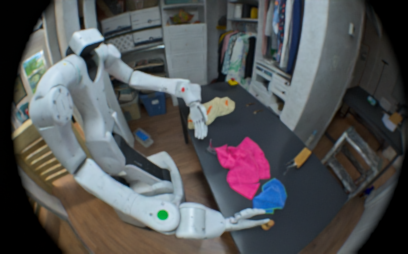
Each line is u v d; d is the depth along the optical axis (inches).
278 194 18.55
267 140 29.38
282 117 37.61
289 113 34.53
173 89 28.83
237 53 57.99
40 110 5.31
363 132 64.61
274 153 26.45
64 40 19.97
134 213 10.33
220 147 27.96
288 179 21.47
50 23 15.36
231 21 66.49
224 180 22.39
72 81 9.16
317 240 25.49
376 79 52.12
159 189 30.14
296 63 27.80
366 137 60.10
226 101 40.78
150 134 69.71
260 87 58.23
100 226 30.02
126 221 30.72
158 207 10.99
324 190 18.17
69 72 8.42
